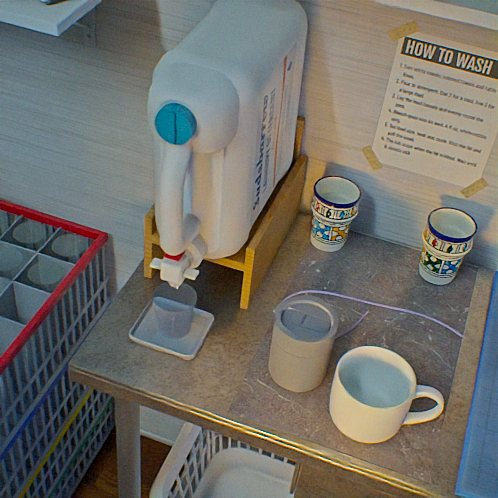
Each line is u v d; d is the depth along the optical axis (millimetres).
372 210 1493
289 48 1197
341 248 1457
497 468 1124
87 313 1779
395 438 1157
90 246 1713
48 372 1695
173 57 1078
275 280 1382
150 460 2140
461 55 1253
